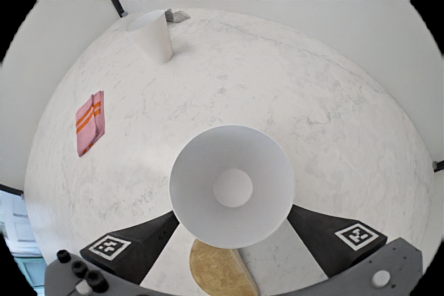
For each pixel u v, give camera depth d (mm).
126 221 194
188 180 124
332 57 266
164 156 221
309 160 203
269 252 170
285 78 248
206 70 264
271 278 156
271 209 110
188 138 226
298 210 80
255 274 161
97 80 303
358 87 237
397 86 185
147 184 210
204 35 304
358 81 242
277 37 289
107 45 372
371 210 164
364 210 167
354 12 137
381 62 186
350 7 133
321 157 202
